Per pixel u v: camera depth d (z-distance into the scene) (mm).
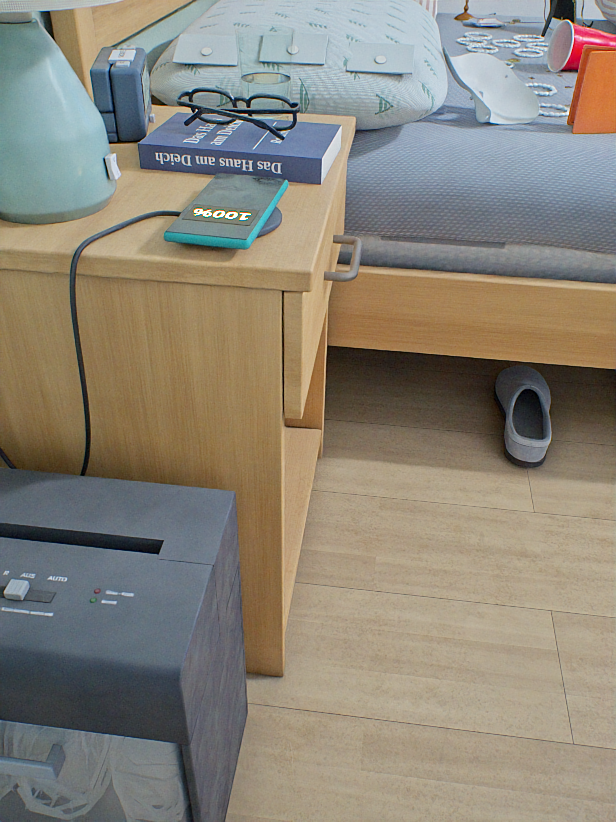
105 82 780
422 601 1014
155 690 524
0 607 553
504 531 1125
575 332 1100
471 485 1207
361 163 1041
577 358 1125
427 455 1266
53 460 739
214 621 616
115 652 524
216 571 603
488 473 1232
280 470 710
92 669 521
